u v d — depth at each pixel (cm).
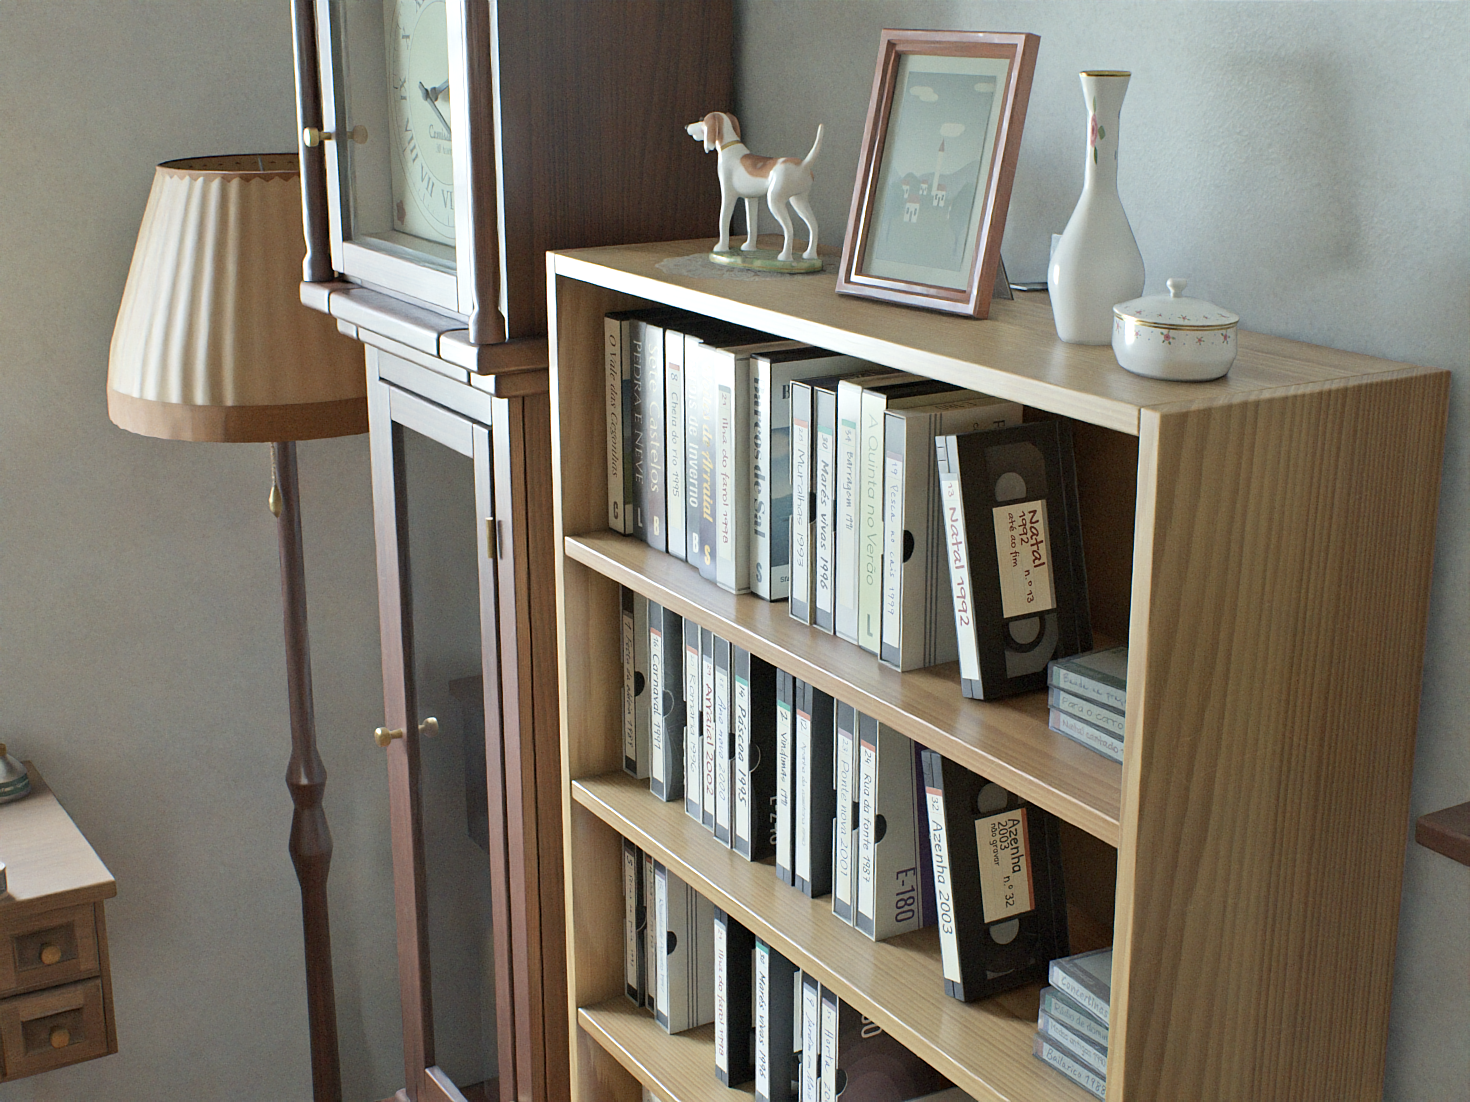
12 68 254.7
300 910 303.2
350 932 308.4
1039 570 145.8
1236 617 122.6
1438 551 133.0
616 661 193.5
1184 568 119.4
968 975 151.2
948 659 153.1
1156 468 116.6
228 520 283.1
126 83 262.1
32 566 270.7
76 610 275.2
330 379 238.8
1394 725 132.6
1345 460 124.2
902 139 152.1
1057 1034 143.0
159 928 292.3
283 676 292.9
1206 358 122.5
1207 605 121.1
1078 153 157.5
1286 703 126.7
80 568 274.1
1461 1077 137.9
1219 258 146.2
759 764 174.2
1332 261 137.1
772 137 195.0
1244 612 122.9
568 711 192.1
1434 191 129.0
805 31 187.5
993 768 134.8
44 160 259.2
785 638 158.5
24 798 261.6
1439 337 130.4
